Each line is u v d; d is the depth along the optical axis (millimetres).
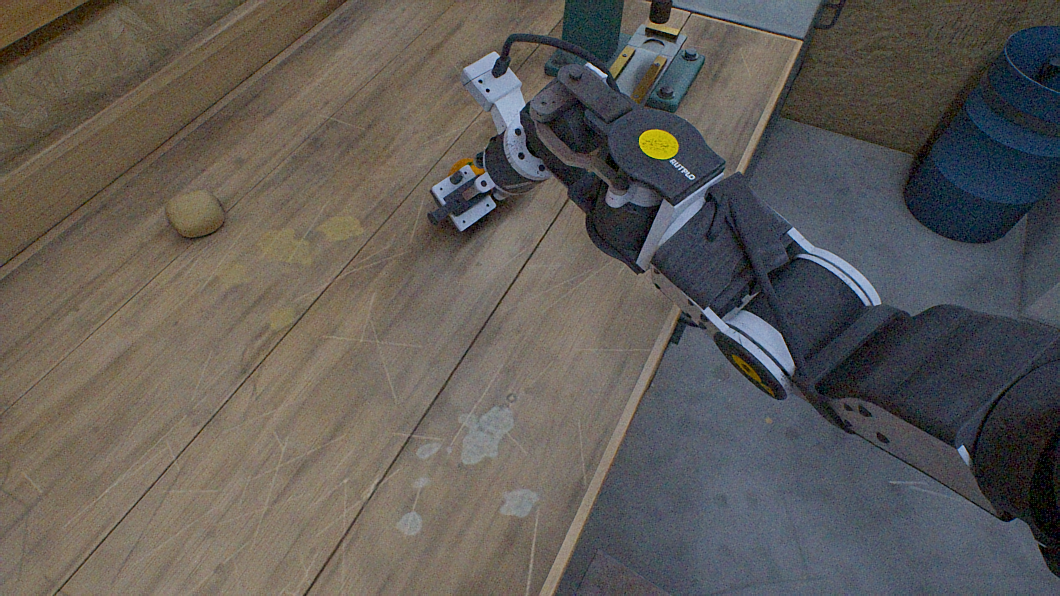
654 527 1329
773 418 1475
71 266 606
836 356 338
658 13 699
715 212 385
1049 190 1666
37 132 605
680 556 1295
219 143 710
